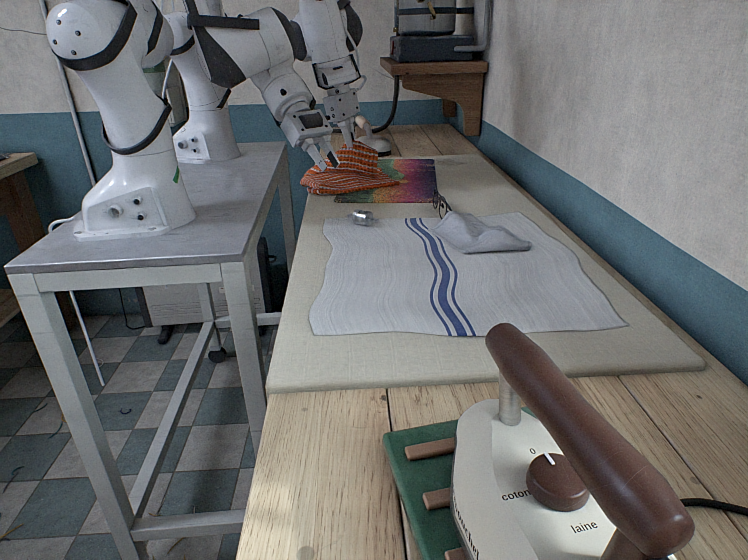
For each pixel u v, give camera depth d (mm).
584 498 294
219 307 2152
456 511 349
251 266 2084
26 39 1852
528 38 1125
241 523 1129
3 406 1819
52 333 869
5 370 2018
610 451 245
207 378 1935
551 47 1003
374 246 856
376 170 1188
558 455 319
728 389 520
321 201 1094
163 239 893
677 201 636
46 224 2179
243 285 856
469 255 811
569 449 263
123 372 1984
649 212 697
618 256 784
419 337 601
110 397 1849
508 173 1314
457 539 358
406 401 516
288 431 482
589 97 853
